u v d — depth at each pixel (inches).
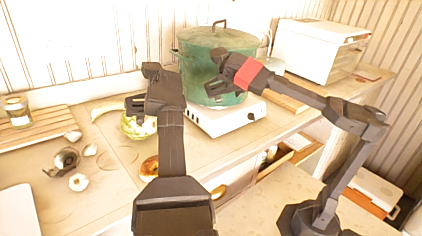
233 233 29.05
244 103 38.37
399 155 73.67
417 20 61.81
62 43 34.71
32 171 26.89
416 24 62.18
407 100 68.36
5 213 21.64
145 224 10.94
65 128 32.69
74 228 21.72
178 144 14.86
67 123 33.68
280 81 22.15
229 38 32.11
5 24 29.95
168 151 14.40
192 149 32.34
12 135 30.60
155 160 28.45
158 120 15.95
